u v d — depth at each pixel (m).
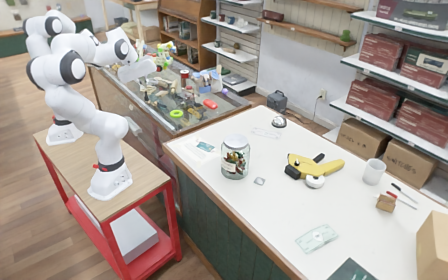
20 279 1.760
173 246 1.793
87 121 1.112
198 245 1.750
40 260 1.873
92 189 1.356
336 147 1.395
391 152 2.319
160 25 4.800
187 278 1.801
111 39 1.293
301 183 1.195
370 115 2.453
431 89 1.946
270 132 1.500
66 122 1.655
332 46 2.768
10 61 5.085
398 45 2.058
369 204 1.098
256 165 1.288
